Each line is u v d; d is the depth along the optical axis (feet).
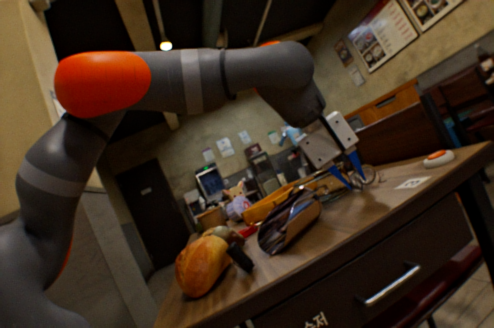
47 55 3.698
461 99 5.951
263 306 1.178
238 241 2.038
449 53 9.181
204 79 1.698
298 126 1.965
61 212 1.691
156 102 1.675
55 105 3.291
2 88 2.973
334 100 17.347
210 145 19.191
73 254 2.777
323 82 17.624
